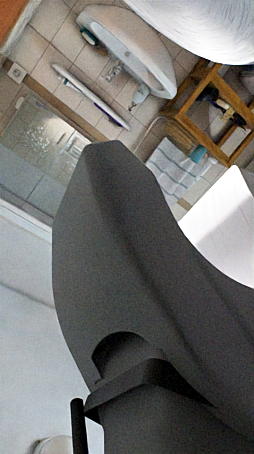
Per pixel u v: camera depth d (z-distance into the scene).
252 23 0.138
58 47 1.789
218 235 0.163
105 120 2.007
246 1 0.128
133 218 0.104
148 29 1.506
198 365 0.084
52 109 1.912
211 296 0.097
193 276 0.099
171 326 0.088
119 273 0.100
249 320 0.098
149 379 0.089
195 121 2.142
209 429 0.088
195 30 0.179
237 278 0.152
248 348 0.093
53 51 1.791
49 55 1.794
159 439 0.088
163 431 0.088
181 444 0.085
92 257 0.114
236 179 0.159
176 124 1.862
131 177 0.119
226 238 0.159
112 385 0.111
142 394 0.099
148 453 0.090
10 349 1.855
